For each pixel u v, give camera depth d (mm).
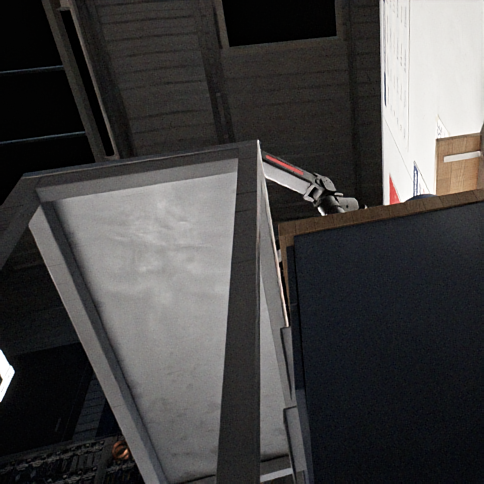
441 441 638
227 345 541
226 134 7378
